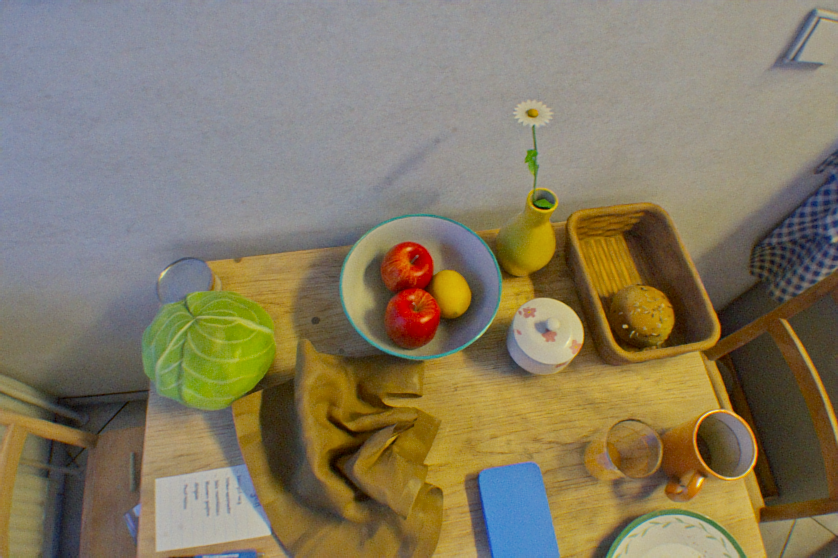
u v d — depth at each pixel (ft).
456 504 1.818
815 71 1.714
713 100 1.845
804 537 3.785
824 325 3.127
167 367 1.701
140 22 1.267
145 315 2.926
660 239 2.233
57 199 1.863
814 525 3.827
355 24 1.395
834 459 2.206
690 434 1.641
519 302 2.223
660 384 2.031
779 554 3.736
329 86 1.591
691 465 1.636
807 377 2.419
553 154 2.058
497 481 1.797
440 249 2.236
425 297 1.959
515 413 1.982
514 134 1.917
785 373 3.563
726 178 2.372
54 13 1.174
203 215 2.121
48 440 3.989
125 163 1.757
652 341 1.993
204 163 1.830
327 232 2.375
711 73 1.710
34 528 3.239
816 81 1.767
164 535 1.753
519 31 1.484
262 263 2.332
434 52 1.522
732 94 1.820
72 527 3.898
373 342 1.836
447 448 1.918
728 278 3.651
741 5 1.432
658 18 1.474
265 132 1.735
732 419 1.669
